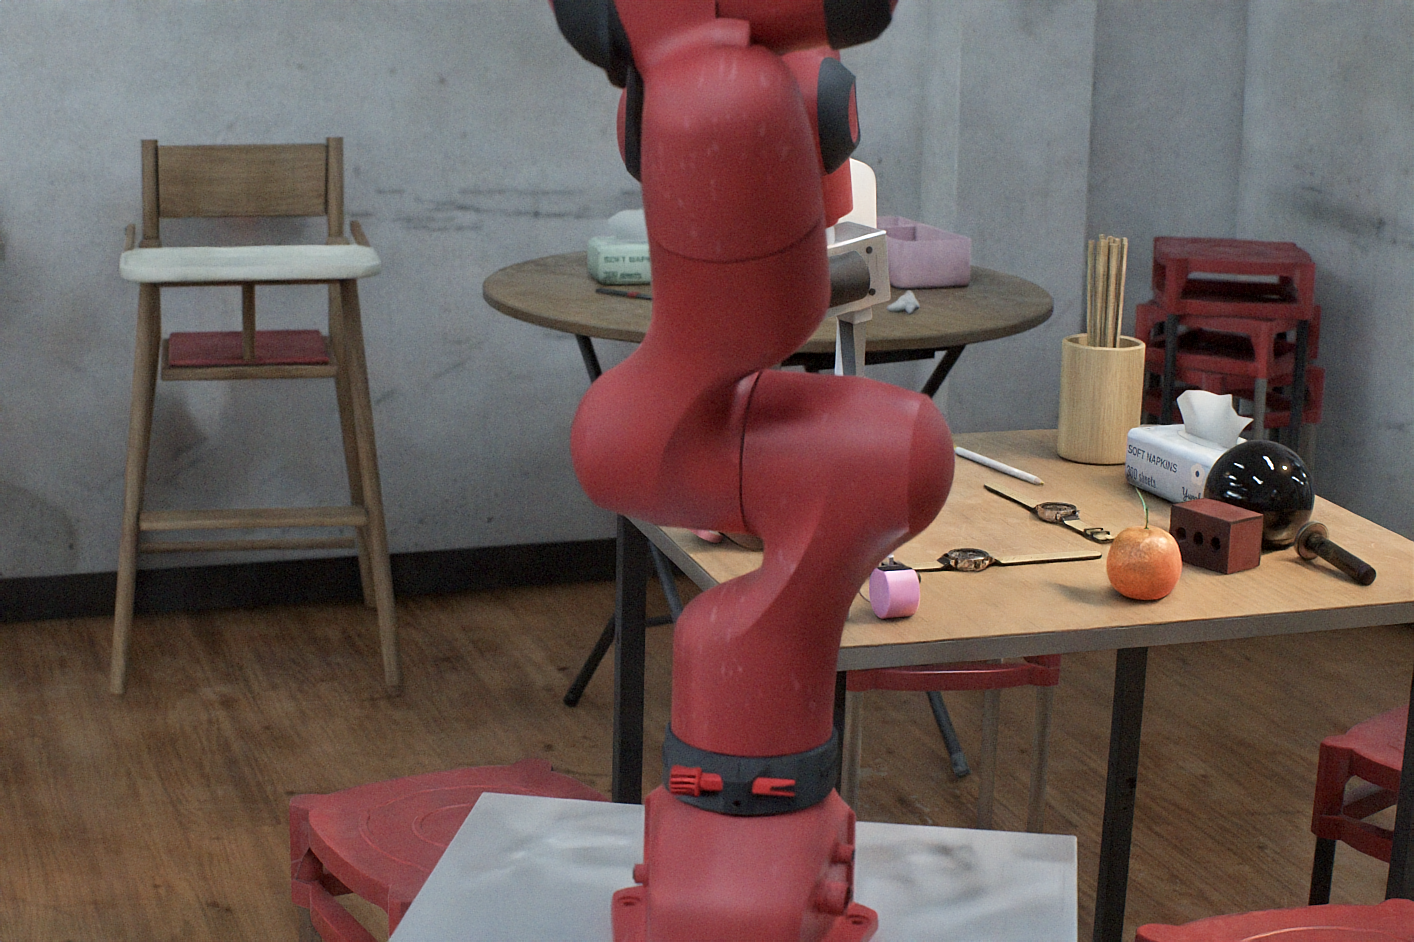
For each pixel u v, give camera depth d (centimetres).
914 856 180.4
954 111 470.6
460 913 169.9
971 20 465.9
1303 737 396.2
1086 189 481.0
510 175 461.8
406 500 470.0
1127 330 507.9
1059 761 386.3
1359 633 452.2
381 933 321.2
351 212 454.5
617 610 269.1
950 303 364.6
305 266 387.9
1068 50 473.3
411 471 469.0
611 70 146.8
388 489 468.4
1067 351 264.7
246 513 408.4
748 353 150.1
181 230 446.0
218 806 364.4
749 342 149.6
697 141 141.9
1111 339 264.8
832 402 156.6
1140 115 497.8
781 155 143.0
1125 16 491.9
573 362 473.7
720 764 160.9
